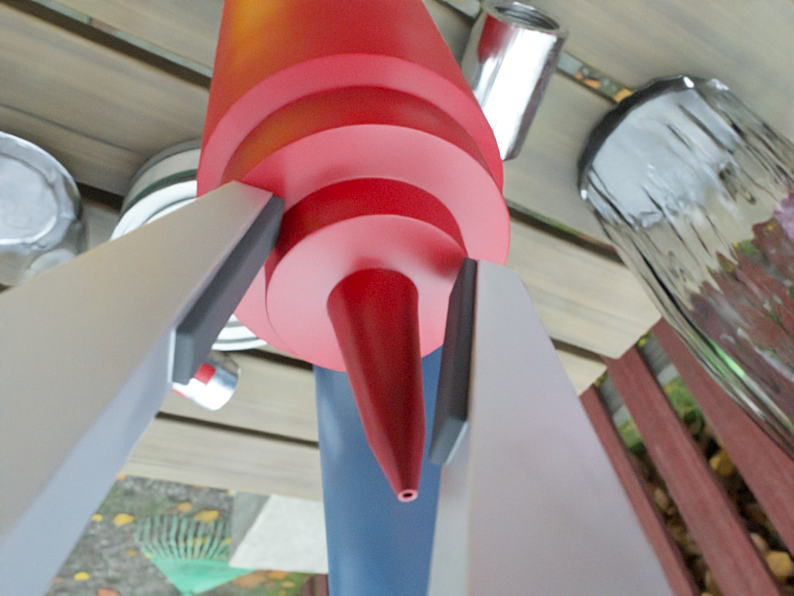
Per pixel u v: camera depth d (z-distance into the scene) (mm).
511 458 57
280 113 92
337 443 239
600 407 1133
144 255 67
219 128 98
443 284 93
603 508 55
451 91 99
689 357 998
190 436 390
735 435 897
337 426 244
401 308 85
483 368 67
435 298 95
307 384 374
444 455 65
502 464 56
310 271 88
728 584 849
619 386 1107
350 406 244
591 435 63
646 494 1008
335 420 247
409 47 100
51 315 56
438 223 87
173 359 63
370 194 86
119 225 242
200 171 102
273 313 92
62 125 247
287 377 367
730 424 908
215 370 322
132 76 238
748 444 877
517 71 224
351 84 94
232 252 74
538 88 231
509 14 240
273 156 85
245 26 117
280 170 87
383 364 78
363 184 88
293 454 419
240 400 374
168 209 241
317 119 86
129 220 241
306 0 112
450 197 94
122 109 246
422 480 210
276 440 409
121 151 258
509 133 240
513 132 240
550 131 282
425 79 97
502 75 225
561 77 266
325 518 235
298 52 96
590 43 257
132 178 267
